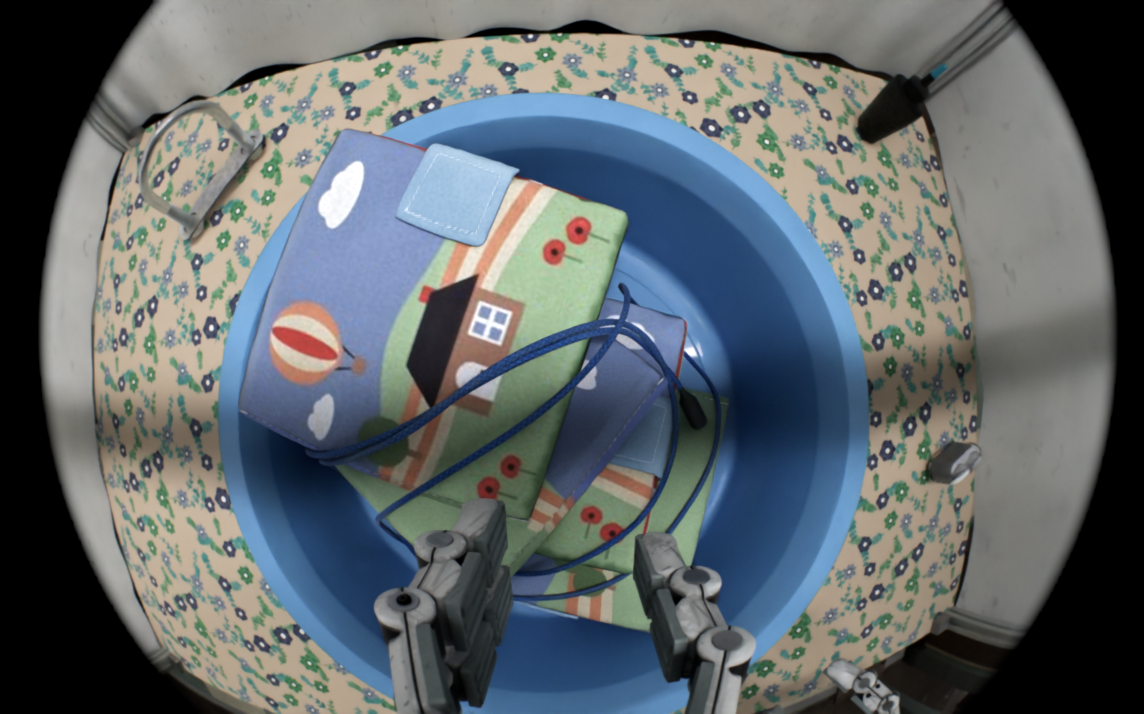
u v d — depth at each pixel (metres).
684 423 0.301
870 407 0.369
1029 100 0.234
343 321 0.210
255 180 0.341
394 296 0.214
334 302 0.210
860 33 0.362
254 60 0.338
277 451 0.245
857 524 0.357
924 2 0.267
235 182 0.339
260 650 0.294
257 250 0.336
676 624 0.112
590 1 0.358
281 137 0.347
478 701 0.109
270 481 0.232
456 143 0.255
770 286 0.284
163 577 0.287
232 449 0.215
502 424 0.218
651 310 0.303
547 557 0.276
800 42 0.387
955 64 0.318
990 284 0.369
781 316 0.287
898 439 0.369
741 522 0.310
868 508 0.360
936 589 0.359
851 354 0.253
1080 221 0.204
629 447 0.270
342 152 0.214
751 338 0.322
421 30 0.359
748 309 0.312
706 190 0.270
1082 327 0.220
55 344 0.215
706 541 0.330
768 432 0.315
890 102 0.338
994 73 0.280
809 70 0.404
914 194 0.400
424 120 0.245
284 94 0.352
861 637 0.346
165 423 0.310
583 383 0.260
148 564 0.285
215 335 0.325
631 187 0.296
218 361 0.323
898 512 0.362
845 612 0.348
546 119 0.253
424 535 0.131
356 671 0.208
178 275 0.325
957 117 0.371
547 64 0.375
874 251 0.386
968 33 0.269
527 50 0.375
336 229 0.212
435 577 0.113
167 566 0.290
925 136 0.414
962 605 0.347
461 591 0.108
